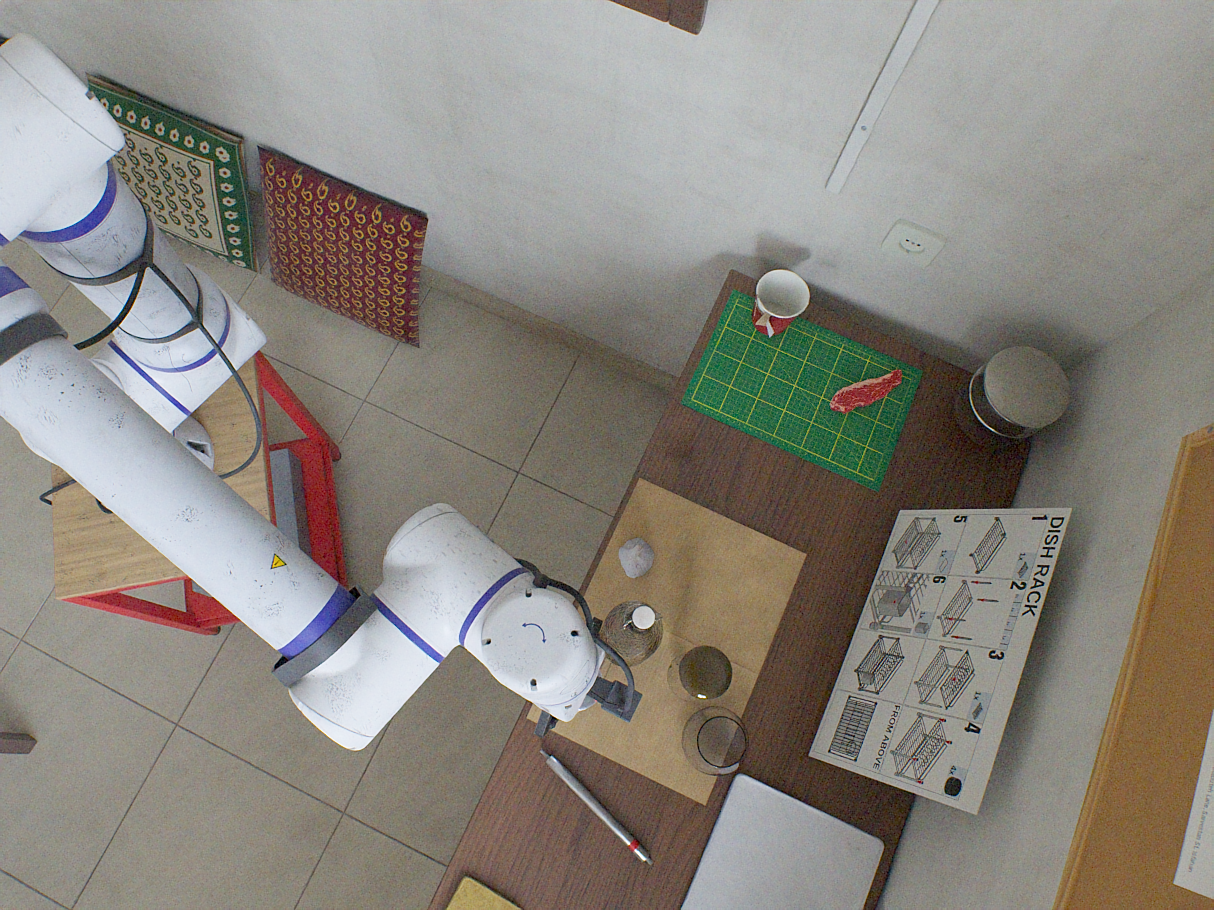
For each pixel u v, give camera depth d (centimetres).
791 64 113.1
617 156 147.8
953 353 155.8
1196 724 76.2
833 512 141.1
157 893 188.6
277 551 80.4
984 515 124.6
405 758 198.7
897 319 154.2
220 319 121.8
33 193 73.1
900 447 144.8
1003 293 135.0
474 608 83.3
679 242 163.3
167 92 200.7
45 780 194.7
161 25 174.3
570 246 183.1
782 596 136.5
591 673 89.3
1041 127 104.3
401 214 197.3
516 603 82.0
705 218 152.7
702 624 134.8
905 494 142.4
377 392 224.7
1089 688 97.7
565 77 135.3
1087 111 99.3
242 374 153.9
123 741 197.8
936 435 145.6
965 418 139.1
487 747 200.0
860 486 142.6
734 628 134.8
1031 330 140.0
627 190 155.5
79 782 194.9
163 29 175.4
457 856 124.4
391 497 216.7
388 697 83.0
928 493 142.6
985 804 108.6
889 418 145.9
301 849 192.3
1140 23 87.2
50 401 72.5
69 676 201.6
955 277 136.8
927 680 117.7
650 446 143.6
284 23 155.0
